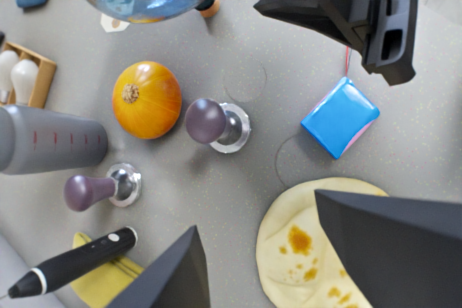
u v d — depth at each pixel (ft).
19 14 1.392
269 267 0.950
